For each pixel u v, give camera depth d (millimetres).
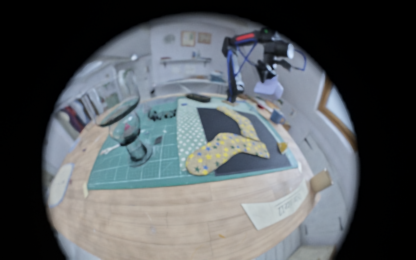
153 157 234
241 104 499
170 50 656
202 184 213
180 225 167
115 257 95
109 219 141
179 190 202
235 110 414
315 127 555
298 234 791
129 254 112
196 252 140
